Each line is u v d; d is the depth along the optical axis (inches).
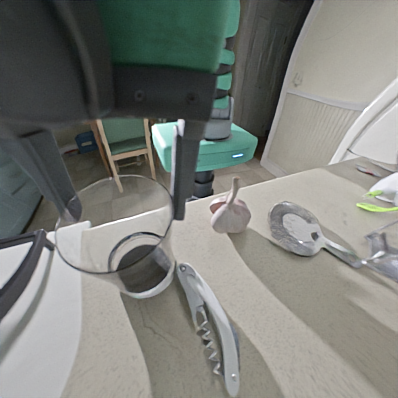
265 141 114.74
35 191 46.76
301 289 5.61
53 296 5.46
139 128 48.56
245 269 6.39
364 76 33.76
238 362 3.62
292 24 68.44
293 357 3.85
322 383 3.59
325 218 8.79
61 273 6.30
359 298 5.15
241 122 106.44
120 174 71.71
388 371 3.97
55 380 4.01
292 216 8.30
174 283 5.83
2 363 4.33
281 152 70.01
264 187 10.78
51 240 7.59
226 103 16.54
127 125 45.76
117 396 3.24
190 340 4.30
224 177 73.58
